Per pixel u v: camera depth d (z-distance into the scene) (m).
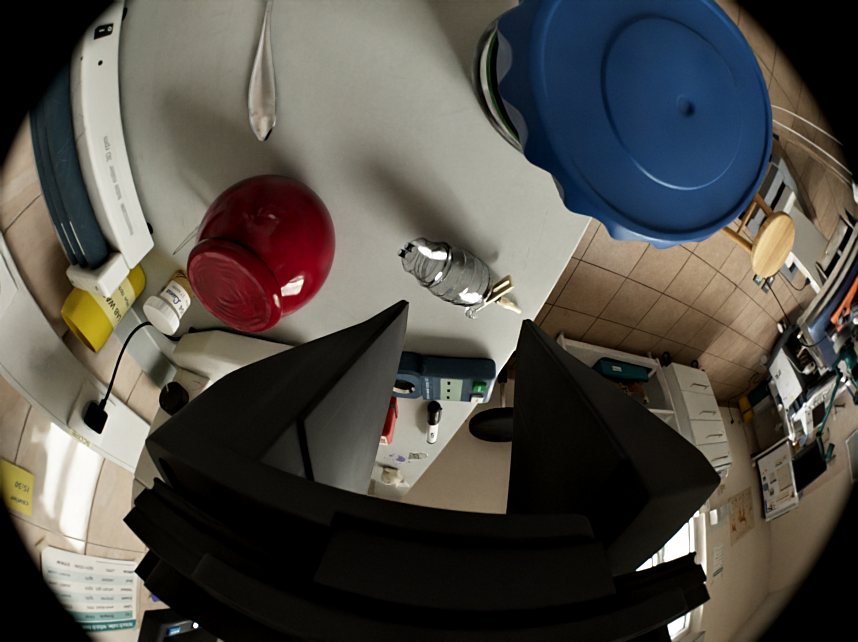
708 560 0.913
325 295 0.258
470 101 0.127
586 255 1.152
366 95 0.128
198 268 0.126
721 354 1.486
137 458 0.308
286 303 0.158
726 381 1.750
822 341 0.284
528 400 0.080
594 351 1.455
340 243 0.214
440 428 0.459
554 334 1.565
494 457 1.461
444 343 0.292
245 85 0.113
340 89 0.124
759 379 1.672
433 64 0.111
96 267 0.142
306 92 0.124
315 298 0.263
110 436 0.245
